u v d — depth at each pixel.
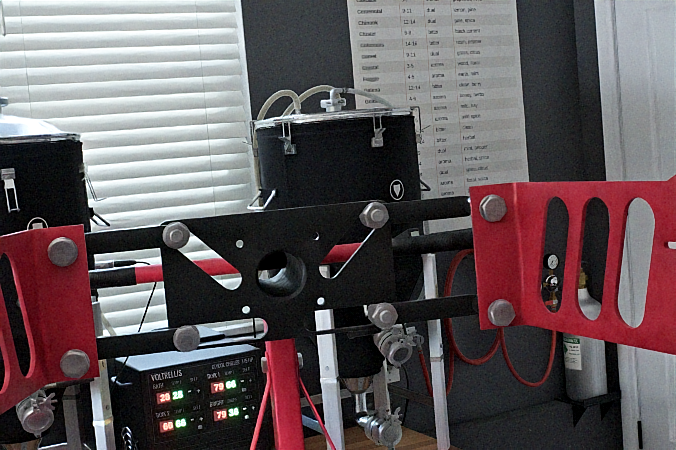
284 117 2.462
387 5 3.073
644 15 3.134
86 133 2.704
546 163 3.376
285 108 2.932
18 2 2.609
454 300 1.712
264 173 2.513
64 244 1.481
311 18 2.962
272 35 2.907
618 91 3.267
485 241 1.611
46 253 1.492
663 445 3.267
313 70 2.970
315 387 3.005
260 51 2.891
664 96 3.099
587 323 1.489
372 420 2.559
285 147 2.415
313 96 2.973
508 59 3.288
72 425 2.483
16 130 2.115
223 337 2.596
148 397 2.295
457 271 3.225
